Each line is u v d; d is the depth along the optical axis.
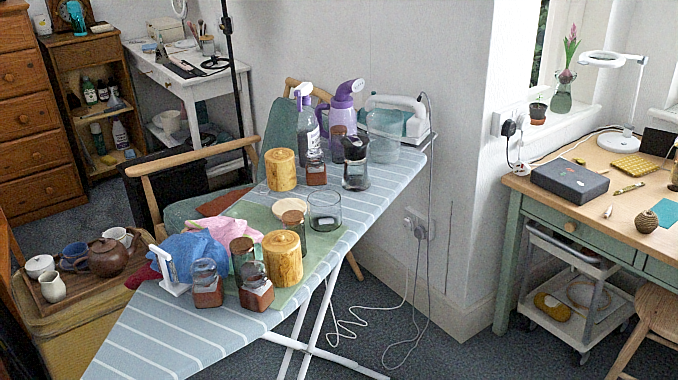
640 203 1.792
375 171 1.701
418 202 2.235
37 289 2.018
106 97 3.496
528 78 1.876
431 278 2.337
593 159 2.049
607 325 2.148
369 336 2.343
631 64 2.185
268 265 1.239
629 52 2.176
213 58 3.029
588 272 1.911
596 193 1.812
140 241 2.235
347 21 2.216
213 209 2.356
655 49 2.094
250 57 3.002
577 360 2.120
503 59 1.756
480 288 2.242
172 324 1.174
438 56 1.880
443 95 1.922
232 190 2.661
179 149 2.827
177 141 3.381
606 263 1.846
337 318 2.439
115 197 3.372
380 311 2.467
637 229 1.663
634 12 2.111
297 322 1.741
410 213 2.245
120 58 3.266
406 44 1.986
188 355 1.100
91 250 2.024
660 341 2.026
